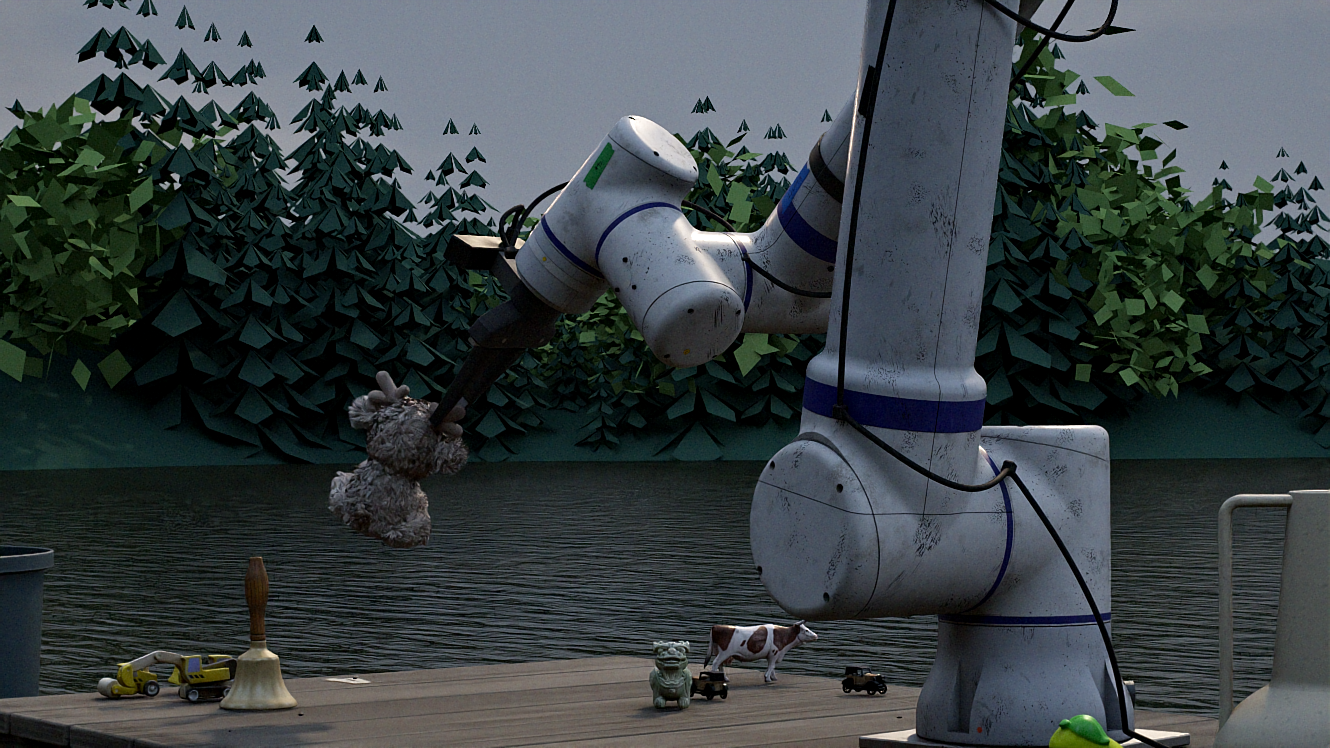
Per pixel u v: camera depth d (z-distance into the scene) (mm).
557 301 2670
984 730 2345
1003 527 2315
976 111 2228
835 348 2284
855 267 2262
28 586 3637
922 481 2254
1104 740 1654
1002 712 2340
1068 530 2361
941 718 2377
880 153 2239
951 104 2219
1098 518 2386
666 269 2542
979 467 2322
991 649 2364
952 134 2223
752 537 2337
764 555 2322
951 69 2214
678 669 2776
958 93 2219
